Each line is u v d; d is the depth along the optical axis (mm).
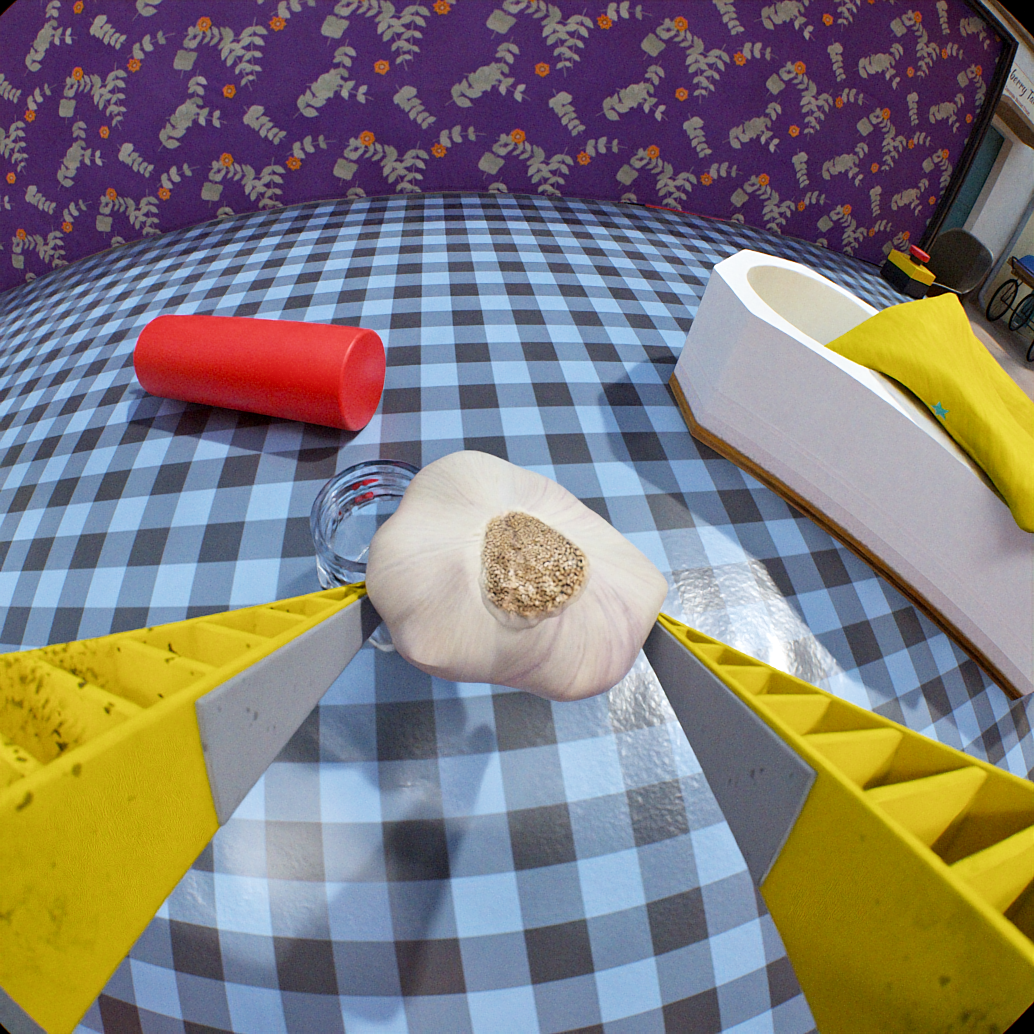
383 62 347
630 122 438
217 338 207
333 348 202
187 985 88
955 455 150
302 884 123
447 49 347
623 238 444
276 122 381
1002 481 129
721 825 144
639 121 438
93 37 192
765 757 50
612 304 347
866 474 192
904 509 184
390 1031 93
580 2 301
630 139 459
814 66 335
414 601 90
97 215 393
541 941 119
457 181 497
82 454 224
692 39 337
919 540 184
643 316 341
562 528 101
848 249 584
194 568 189
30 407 248
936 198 469
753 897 126
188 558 192
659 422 267
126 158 343
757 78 367
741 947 114
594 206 508
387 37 322
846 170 466
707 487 240
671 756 160
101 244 429
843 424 188
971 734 158
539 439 250
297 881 123
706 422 250
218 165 404
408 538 93
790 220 549
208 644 63
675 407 277
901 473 176
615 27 329
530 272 369
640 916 124
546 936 120
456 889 128
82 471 216
